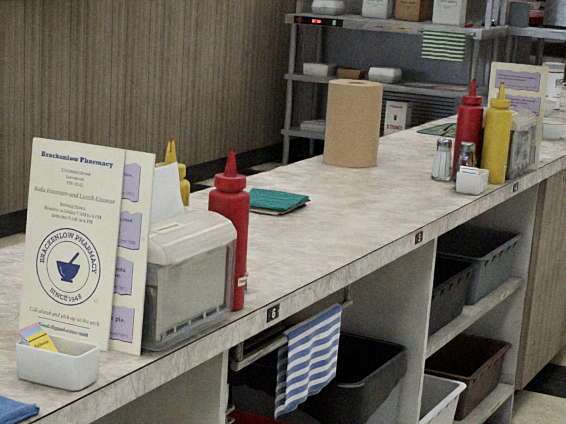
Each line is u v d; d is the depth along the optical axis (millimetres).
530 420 3529
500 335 3418
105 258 1586
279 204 2471
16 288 1860
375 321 2686
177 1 6202
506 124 2869
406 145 3411
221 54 6696
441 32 6483
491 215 3357
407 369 2674
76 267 1609
